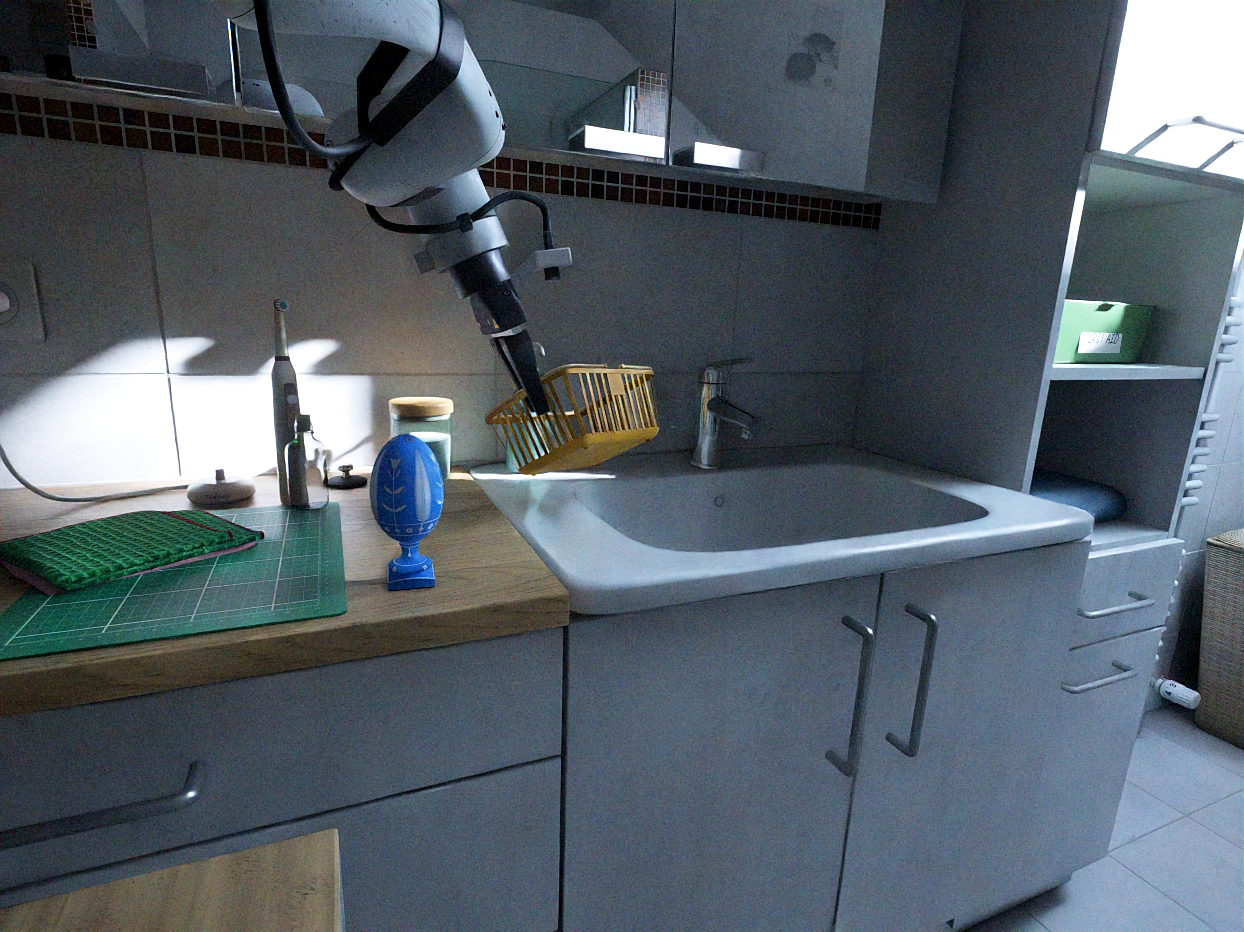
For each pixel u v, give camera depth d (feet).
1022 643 2.676
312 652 1.509
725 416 3.022
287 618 1.524
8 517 2.166
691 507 3.151
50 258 2.375
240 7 1.266
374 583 1.754
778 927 2.467
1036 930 4.021
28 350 2.409
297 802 1.617
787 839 2.374
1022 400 3.074
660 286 3.344
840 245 3.725
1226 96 2.950
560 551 2.038
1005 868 3.024
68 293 2.418
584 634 1.835
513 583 1.787
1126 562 3.489
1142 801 5.161
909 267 3.619
